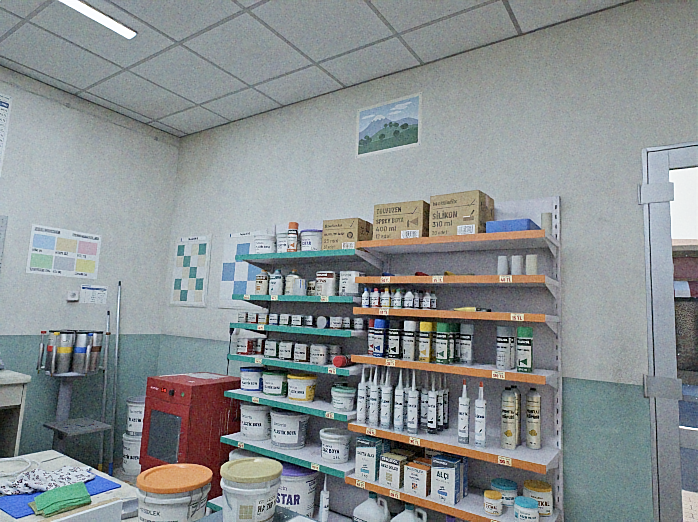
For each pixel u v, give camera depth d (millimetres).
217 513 1082
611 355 2107
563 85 2383
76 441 3492
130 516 1269
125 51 2906
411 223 2428
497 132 2553
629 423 2035
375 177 2986
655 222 2076
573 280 2237
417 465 2246
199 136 4151
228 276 3655
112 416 3584
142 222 3988
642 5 2220
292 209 3374
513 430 2081
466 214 2260
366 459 2369
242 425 2941
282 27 2582
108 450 3690
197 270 3890
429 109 2821
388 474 2290
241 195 3719
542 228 2078
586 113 2301
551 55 2438
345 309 2947
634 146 2162
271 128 3616
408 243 2351
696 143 2027
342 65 2943
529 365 1974
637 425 2018
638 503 1981
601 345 2134
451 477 2107
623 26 2256
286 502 2584
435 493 2142
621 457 2036
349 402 2535
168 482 1159
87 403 3566
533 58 2491
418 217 2411
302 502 2602
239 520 1000
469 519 2004
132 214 3914
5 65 3157
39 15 2586
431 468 2169
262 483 1014
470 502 2130
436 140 2765
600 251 2186
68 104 3493
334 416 2475
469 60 2708
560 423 2146
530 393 2143
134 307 3905
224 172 3881
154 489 1107
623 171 2175
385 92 3028
